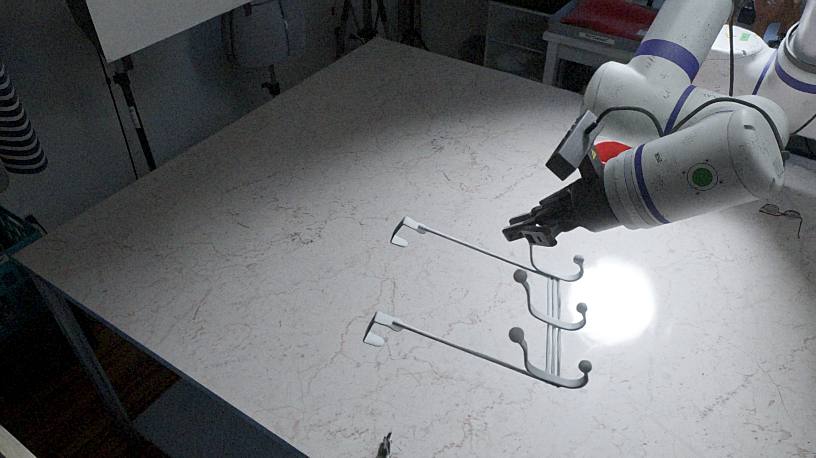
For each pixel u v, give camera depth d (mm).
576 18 2434
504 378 1054
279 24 2208
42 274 1247
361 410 1008
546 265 1261
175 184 1474
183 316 1162
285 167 1525
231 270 1254
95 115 2302
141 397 2090
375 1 3474
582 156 735
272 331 1133
